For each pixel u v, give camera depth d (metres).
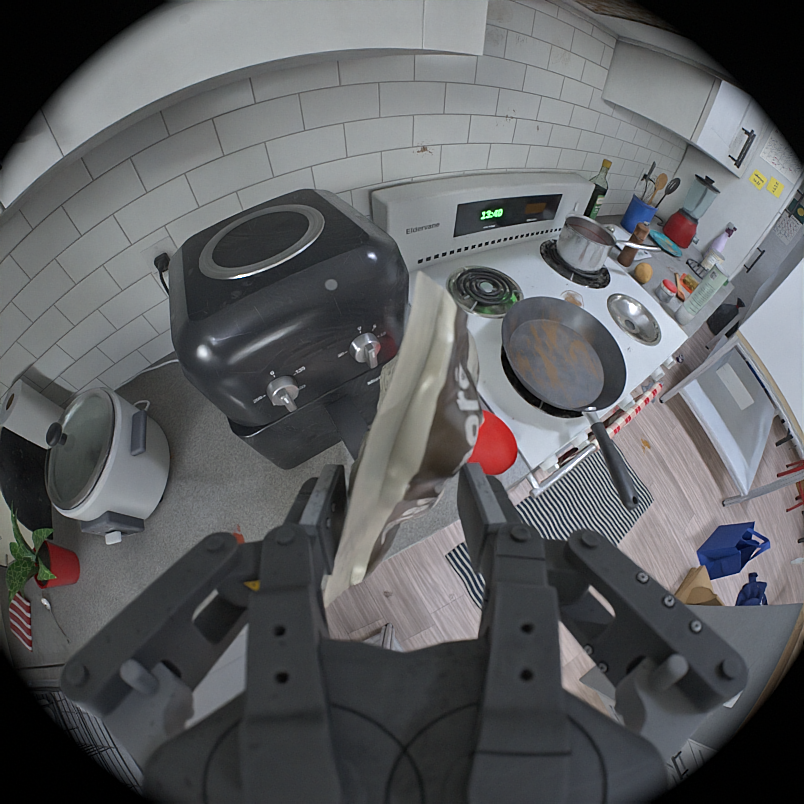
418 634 1.053
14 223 0.153
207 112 0.258
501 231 0.706
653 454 1.400
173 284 0.257
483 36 0.133
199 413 0.523
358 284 0.254
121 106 0.078
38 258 0.231
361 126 0.406
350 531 0.085
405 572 1.182
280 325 0.238
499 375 0.556
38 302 0.280
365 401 0.416
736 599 0.893
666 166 0.779
